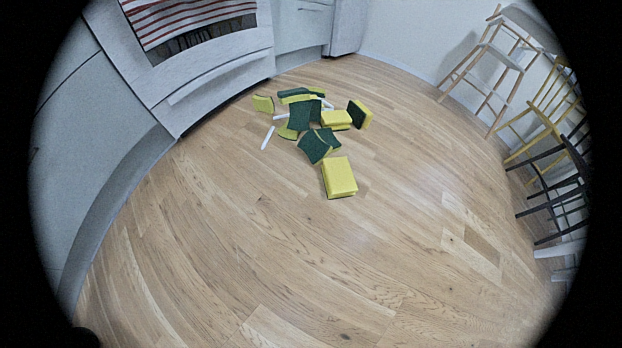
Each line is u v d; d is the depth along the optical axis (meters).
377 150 0.414
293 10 0.392
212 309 0.188
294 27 0.476
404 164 0.392
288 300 0.219
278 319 0.196
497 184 0.369
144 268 0.195
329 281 0.242
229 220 0.297
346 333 0.180
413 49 0.778
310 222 0.304
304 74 0.696
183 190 0.327
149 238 0.242
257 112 0.496
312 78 0.665
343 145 0.418
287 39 0.507
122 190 0.263
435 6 0.364
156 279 0.191
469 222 0.290
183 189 0.328
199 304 0.188
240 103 0.536
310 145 0.359
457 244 0.260
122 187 0.261
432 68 0.796
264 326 0.185
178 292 0.190
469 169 0.402
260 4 0.268
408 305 0.200
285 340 0.171
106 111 0.122
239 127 0.453
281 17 0.387
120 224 0.236
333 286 0.236
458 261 0.235
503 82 0.378
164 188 0.325
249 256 0.261
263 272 0.246
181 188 0.329
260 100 0.439
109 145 0.162
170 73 0.227
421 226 0.296
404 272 0.242
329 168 0.322
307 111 0.359
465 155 0.443
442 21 0.427
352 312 0.206
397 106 0.569
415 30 0.629
